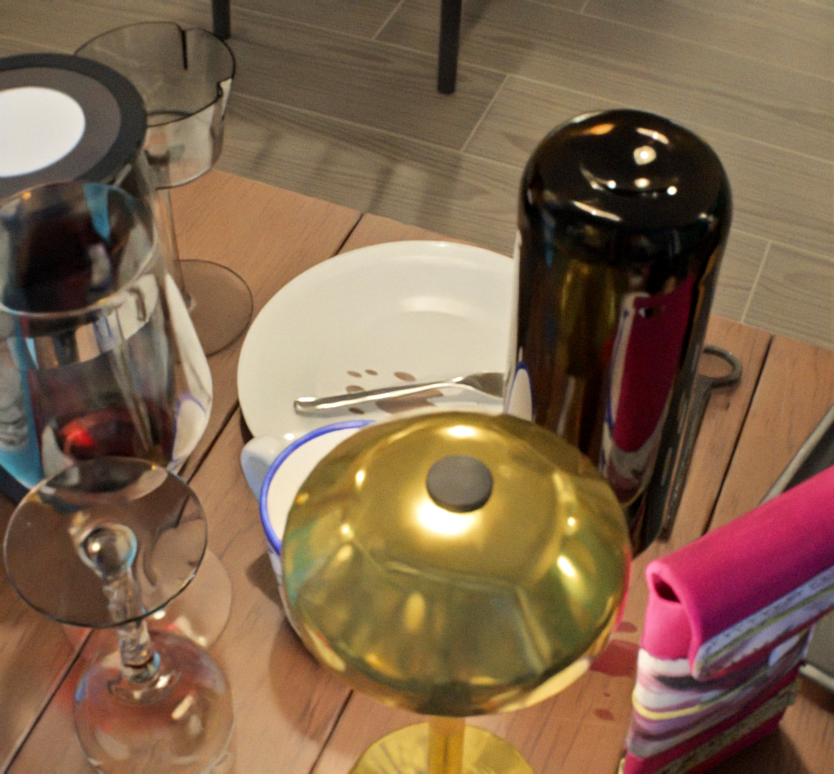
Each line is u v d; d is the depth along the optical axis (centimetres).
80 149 58.4
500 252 84.0
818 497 49.2
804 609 50.6
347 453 45.4
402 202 197.5
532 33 223.7
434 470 42.9
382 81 215.2
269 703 65.0
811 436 73.5
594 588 42.9
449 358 77.8
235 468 73.7
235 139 206.2
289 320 78.1
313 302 79.1
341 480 44.1
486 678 41.5
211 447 74.9
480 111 210.7
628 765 57.5
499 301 79.7
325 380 76.7
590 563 43.0
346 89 213.8
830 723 64.3
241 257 83.6
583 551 42.9
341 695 65.3
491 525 42.1
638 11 228.2
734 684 54.5
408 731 62.5
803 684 65.6
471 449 43.8
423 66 217.7
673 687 52.5
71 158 58.0
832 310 185.1
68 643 66.8
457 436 44.3
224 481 73.1
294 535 44.4
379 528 42.2
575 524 43.0
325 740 63.9
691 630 50.0
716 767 62.9
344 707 65.2
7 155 58.1
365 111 210.4
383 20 225.6
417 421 45.1
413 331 79.0
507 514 42.3
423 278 80.7
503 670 41.5
